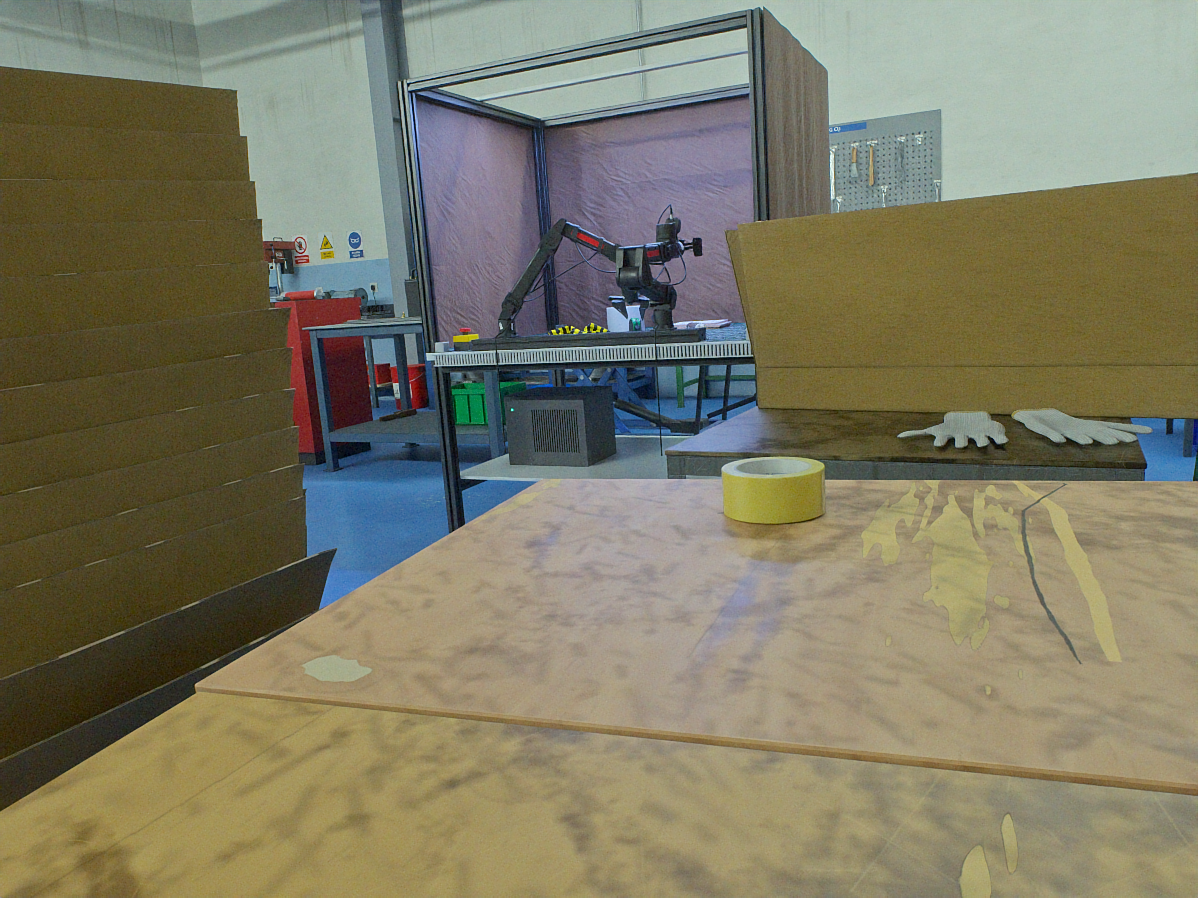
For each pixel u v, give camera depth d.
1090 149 5.487
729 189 3.631
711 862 0.382
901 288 1.452
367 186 7.915
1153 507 0.859
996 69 5.624
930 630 0.607
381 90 7.304
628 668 0.581
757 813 0.414
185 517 1.572
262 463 1.705
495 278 3.659
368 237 8.019
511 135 3.758
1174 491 0.910
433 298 3.192
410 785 0.459
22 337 1.286
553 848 0.399
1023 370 1.397
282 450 1.741
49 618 1.386
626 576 0.766
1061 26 5.429
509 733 0.506
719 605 0.682
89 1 7.485
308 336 5.012
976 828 0.392
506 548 0.876
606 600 0.710
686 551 0.824
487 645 0.636
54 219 1.365
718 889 0.364
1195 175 1.175
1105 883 0.352
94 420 1.415
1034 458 1.104
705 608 0.678
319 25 7.806
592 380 6.685
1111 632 0.582
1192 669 0.525
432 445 5.526
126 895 0.387
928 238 1.397
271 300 8.676
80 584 1.418
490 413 4.367
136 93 1.460
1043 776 0.433
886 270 1.455
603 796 0.437
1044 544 0.771
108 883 0.397
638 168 3.780
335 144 7.979
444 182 3.327
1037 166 5.629
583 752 0.480
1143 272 1.252
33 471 1.344
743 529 0.883
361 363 5.414
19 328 1.336
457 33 7.232
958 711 0.495
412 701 0.555
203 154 1.558
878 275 1.465
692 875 0.374
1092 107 5.441
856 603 0.666
